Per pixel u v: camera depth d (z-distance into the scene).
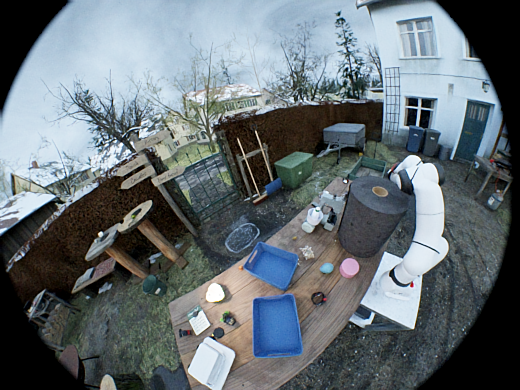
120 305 0.905
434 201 0.172
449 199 0.729
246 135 2.562
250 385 0.157
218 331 0.393
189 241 1.996
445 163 1.242
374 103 2.965
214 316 0.471
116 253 1.045
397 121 2.489
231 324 0.412
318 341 0.275
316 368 0.341
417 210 0.239
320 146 4.397
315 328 0.330
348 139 2.735
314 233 0.793
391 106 2.424
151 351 0.481
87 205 1.071
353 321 0.510
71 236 0.850
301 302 0.459
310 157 2.496
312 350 0.249
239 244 1.736
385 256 0.479
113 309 0.813
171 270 1.508
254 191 2.873
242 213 2.328
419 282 0.244
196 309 0.503
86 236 1.064
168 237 2.090
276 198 2.446
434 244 0.153
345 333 0.505
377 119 3.344
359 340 0.399
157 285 1.101
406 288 0.243
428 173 0.214
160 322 0.816
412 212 1.069
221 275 0.697
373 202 0.406
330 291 0.454
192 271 1.464
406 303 0.219
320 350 0.238
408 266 0.209
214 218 2.404
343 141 2.889
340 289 0.441
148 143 1.263
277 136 2.805
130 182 1.216
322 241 0.721
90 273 0.911
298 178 2.513
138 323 0.742
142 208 1.302
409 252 0.231
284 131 2.881
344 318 0.317
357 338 0.422
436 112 1.176
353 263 0.485
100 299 0.889
